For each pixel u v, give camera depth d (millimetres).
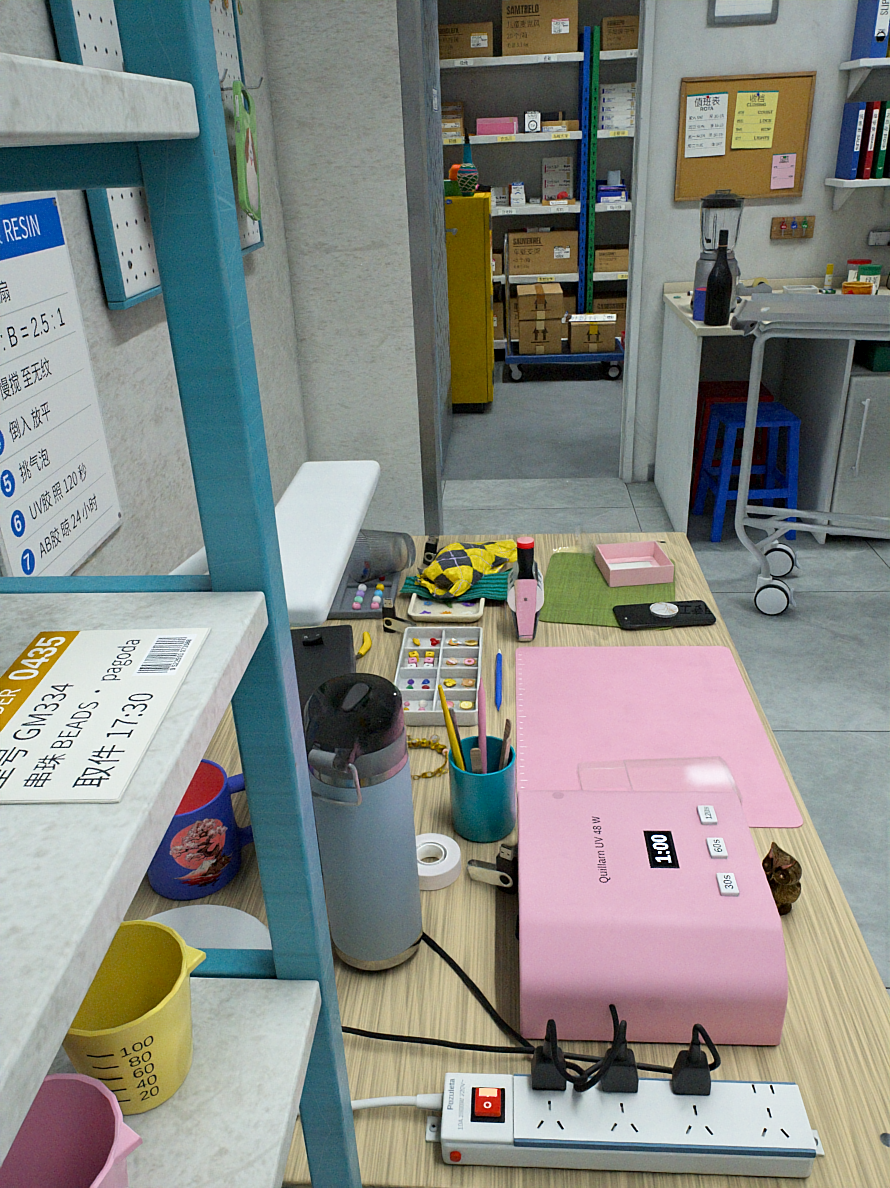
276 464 1571
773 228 3596
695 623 1317
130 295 927
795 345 3679
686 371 3306
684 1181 628
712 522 3463
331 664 893
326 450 1820
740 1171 625
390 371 1743
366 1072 711
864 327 2688
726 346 3816
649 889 741
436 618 1358
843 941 805
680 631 1311
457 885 885
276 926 457
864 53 3202
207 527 364
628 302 3808
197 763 293
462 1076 672
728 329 3064
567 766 1041
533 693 1179
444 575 1408
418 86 1532
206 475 355
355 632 1349
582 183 5819
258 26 1482
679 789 997
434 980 786
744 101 3416
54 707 299
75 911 220
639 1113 641
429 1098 669
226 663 325
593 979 701
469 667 1210
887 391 3134
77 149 310
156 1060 396
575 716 1129
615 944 708
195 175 308
